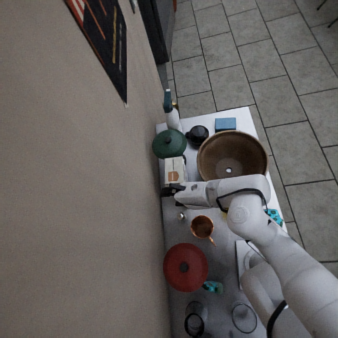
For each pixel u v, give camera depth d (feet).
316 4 7.765
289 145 5.910
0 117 0.655
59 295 0.781
